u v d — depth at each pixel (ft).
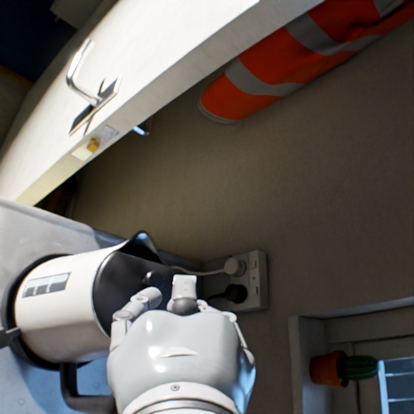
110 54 2.010
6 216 1.516
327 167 2.163
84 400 1.166
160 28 1.549
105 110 1.563
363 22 1.907
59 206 4.487
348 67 2.309
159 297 0.883
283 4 1.019
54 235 1.694
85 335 1.101
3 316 1.328
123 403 0.471
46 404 1.390
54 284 1.206
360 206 1.923
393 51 2.093
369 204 1.889
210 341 0.531
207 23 1.195
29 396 1.343
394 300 1.634
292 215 2.222
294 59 2.124
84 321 1.076
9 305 1.360
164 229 3.095
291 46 2.093
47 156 2.010
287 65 2.160
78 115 1.822
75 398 1.217
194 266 2.480
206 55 1.209
